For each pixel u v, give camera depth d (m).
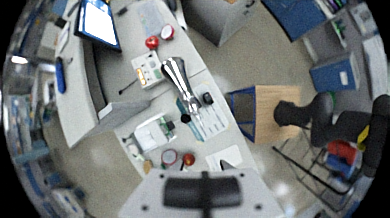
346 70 0.524
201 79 0.628
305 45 1.283
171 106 0.634
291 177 1.272
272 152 1.309
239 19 1.018
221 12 0.746
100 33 0.374
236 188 0.069
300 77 1.293
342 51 0.598
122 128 0.650
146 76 0.584
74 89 0.292
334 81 0.793
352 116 0.117
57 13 1.123
